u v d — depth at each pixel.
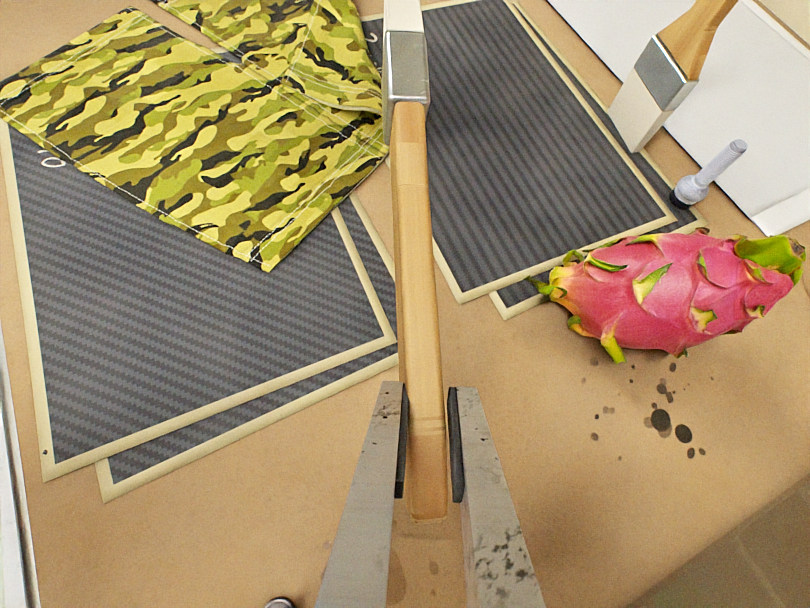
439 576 0.228
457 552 0.234
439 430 0.111
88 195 0.296
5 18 0.354
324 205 0.312
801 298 0.329
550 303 0.303
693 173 0.371
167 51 0.355
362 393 0.263
